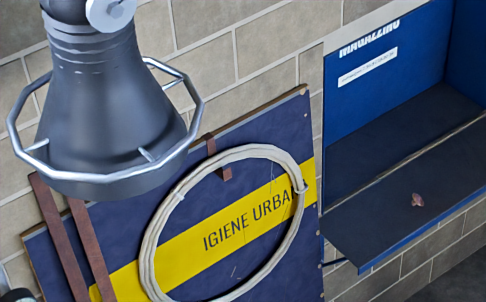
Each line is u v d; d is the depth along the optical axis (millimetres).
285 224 2964
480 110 3588
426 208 3217
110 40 1509
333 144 3484
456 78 3652
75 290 2456
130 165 1630
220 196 2691
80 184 1638
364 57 3292
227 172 2542
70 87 1568
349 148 3463
